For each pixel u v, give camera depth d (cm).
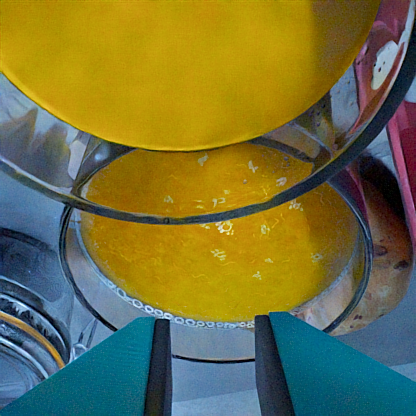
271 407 8.3
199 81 14.8
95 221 20.6
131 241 21.0
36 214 34.4
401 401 7.8
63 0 13.9
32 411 7.9
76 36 14.3
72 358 36.9
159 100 15.1
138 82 14.9
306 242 20.6
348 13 13.7
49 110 15.4
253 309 22.5
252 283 21.8
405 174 23.9
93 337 39.6
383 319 37.4
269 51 14.3
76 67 14.8
